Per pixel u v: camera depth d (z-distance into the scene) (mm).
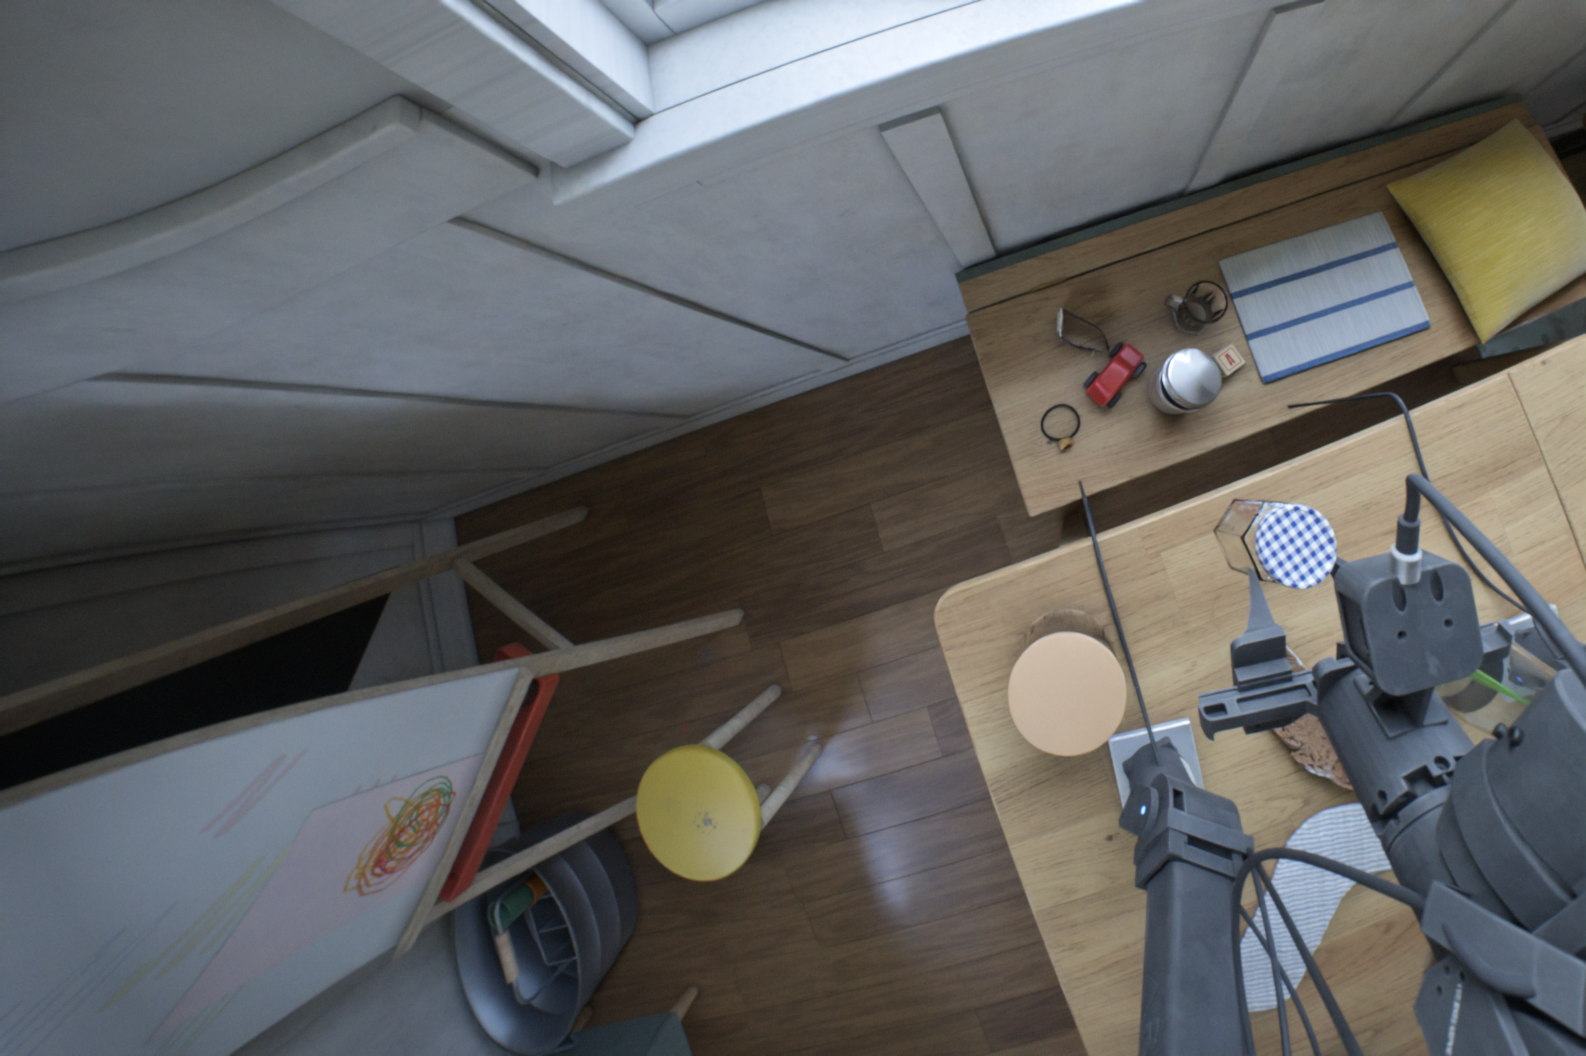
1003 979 1031
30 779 423
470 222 382
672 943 1037
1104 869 453
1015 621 499
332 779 507
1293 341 836
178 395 392
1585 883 116
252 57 210
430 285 428
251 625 516
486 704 670
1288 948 430
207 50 200
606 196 370
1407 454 525
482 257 414
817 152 483
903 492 1247
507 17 257
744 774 887
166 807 405
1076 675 418
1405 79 758
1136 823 365
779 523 1234
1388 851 175
